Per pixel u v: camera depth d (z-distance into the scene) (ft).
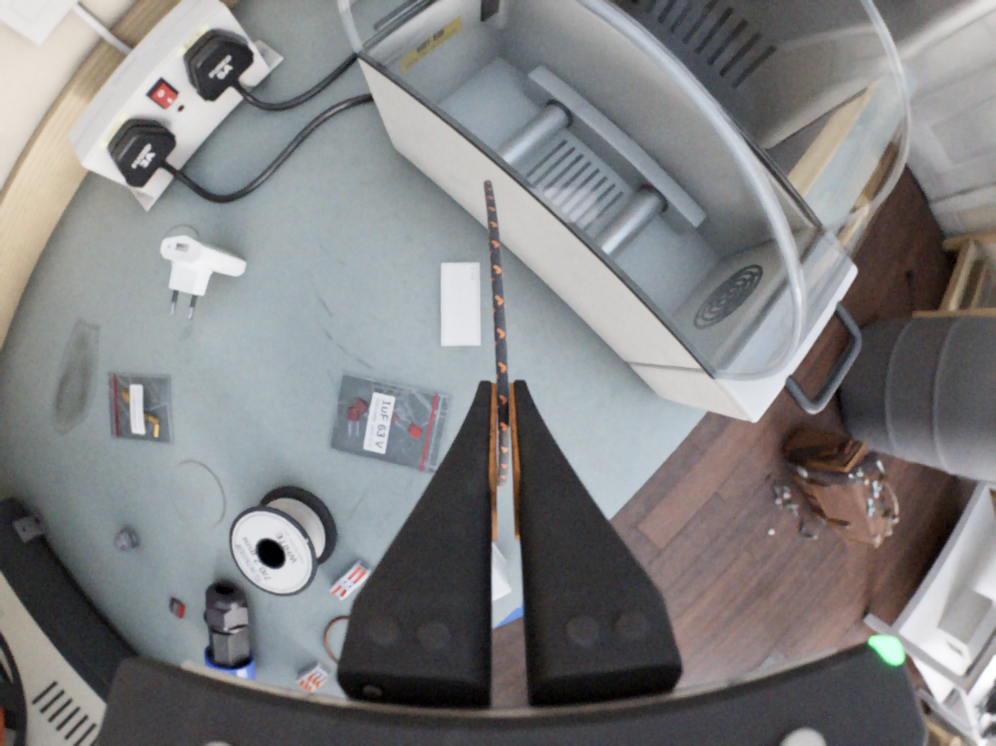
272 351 1.059
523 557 0.239
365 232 1.056
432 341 1.083
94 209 0.982
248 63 0.817
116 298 1.012
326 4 0.994
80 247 0.987
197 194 1.014
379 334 1.074
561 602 0.184
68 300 0.995
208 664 0.941
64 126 0.743
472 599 0.190
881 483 3.120
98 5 0.559
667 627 0.170
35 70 0.525
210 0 0.639
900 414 3.256
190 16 0.638
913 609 3.870
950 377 2.606
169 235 1.015
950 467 2.764
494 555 1.050
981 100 2.331
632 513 4.219
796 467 3.888
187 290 0.866
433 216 1.064
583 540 0.221
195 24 0.642
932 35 0.278
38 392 1.001
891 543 4.545
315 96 1.019
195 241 0.821
